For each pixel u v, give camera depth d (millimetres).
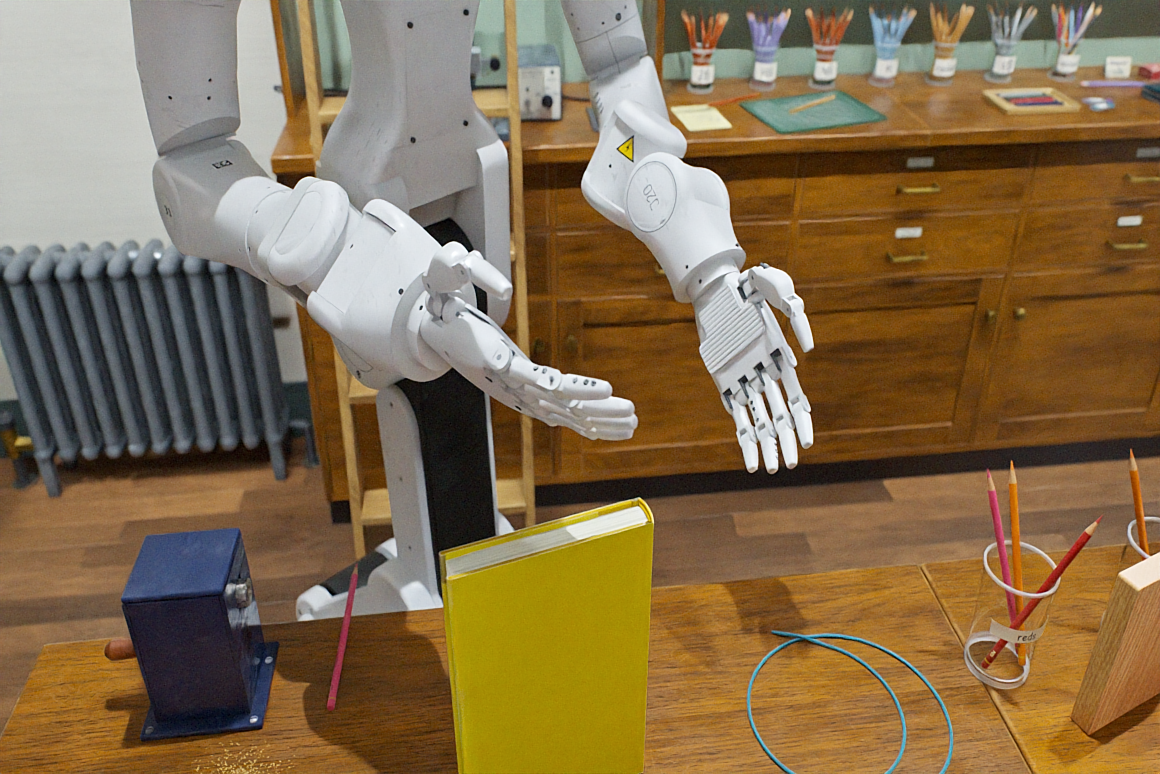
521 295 1975
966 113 2224
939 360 2460
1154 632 808
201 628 790
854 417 2510
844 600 965
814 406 2477
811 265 2277
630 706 759
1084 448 2691
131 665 892
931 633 930
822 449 2537
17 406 2642
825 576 993
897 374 2464
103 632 2183
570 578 673
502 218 1142
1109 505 2570
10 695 2039
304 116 2174
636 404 2404
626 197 921
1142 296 2449
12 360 2368
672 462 2493
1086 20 2353
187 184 916
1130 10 2501
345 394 1996
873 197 2215
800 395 839
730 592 973
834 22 2417
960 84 2410
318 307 696
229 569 797
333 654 904
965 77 2460
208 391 2548
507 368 594
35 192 2391
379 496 2133
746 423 878
